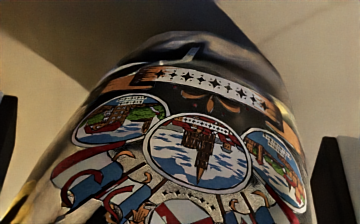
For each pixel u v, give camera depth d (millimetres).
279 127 131
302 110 155
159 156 114
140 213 106
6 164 116
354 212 108
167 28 147
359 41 142
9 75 163
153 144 116
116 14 147
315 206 120
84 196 110
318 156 123
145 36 150
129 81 132
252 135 124
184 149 116
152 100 125
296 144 134
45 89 163
